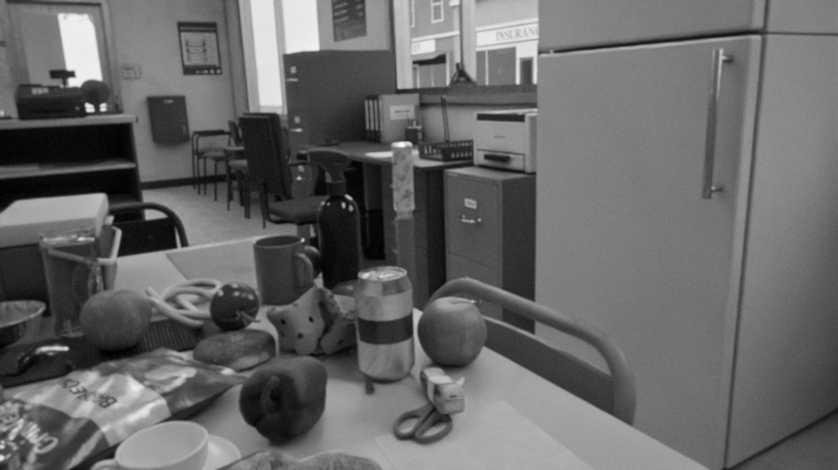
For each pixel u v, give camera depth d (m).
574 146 1.888
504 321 2.468
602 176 1.810
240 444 0.589
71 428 0.554
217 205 6.184
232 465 0.516
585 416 0.617
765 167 1.502
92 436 0.548
